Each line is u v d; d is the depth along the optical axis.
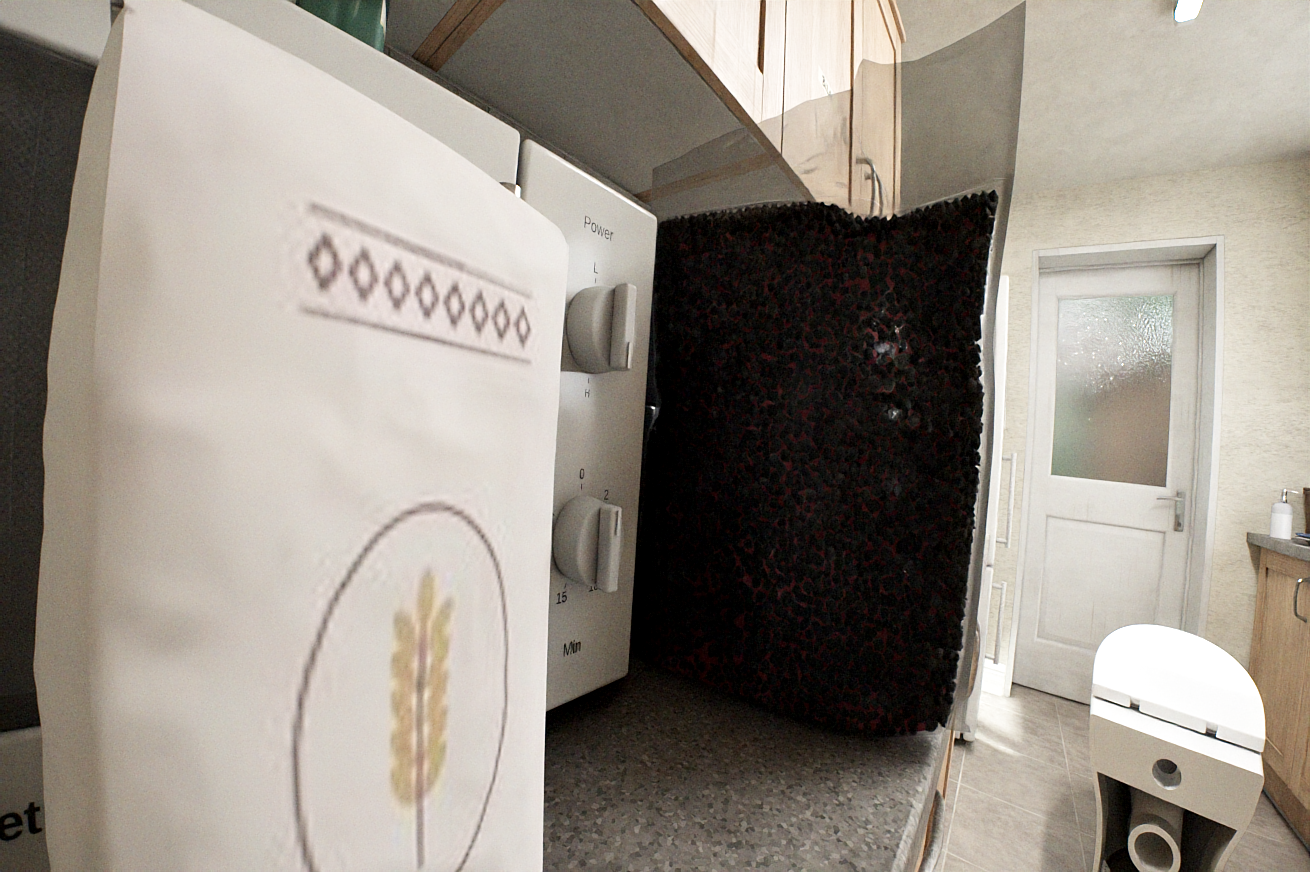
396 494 0.082
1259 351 1.787
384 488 0.080
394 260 0.082
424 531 0.088
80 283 0.050
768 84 0.674
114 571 0.051
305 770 0.069
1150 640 1.423
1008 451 2.518
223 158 0.058
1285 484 1.706
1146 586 2.198
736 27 0.612
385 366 0.080
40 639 0.057
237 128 0.060
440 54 0.559
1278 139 1.626
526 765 0.120
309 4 0.321
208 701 0.059
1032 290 2.461
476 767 0.102
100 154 0.051
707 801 0.231
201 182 0.056
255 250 0.062
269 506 0.064
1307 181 1.666
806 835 0.212
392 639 0.083
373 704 0.080
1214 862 0.963
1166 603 2.130
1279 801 1.461
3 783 0.102
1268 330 1.765
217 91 0.058
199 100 0.056
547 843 0.195
